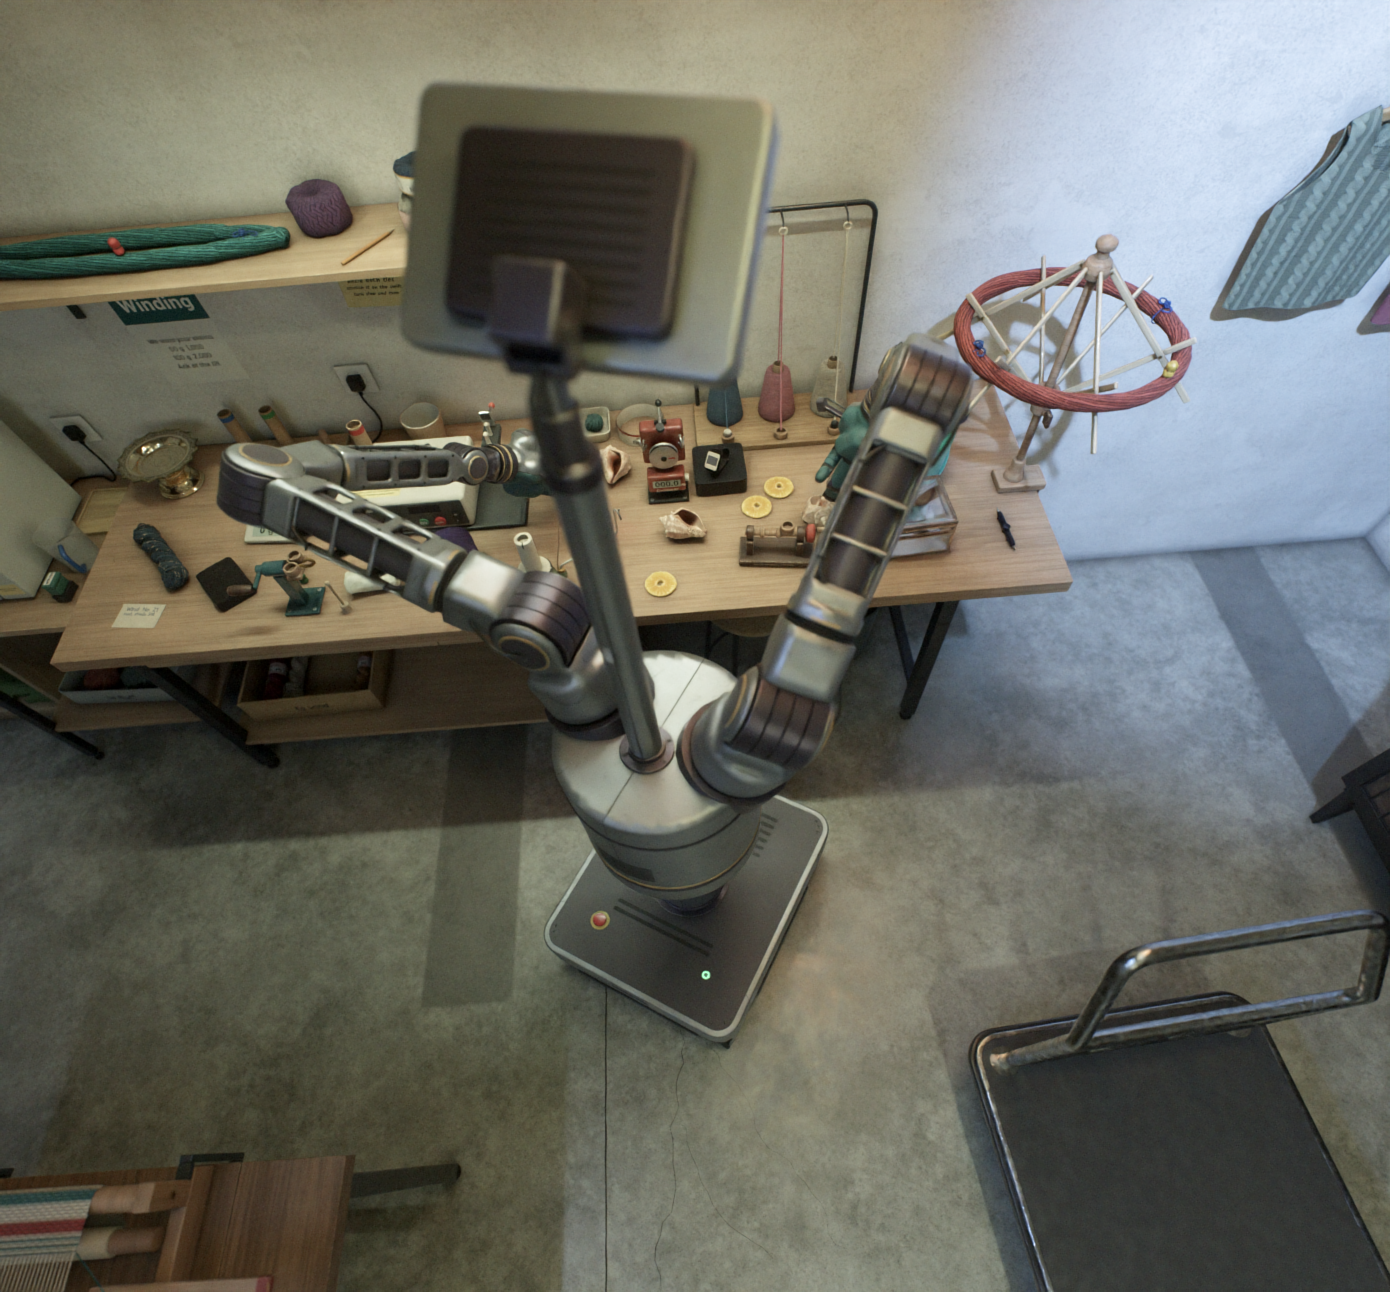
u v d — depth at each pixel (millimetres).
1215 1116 1679
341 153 1556
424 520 1885
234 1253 1281
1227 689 2535
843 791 2426
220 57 1410
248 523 1195
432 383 2033
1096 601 2745
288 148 1542
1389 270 1912
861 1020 2083
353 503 1189
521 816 2444
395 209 1623
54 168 1549
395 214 1613
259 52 1407
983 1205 1857
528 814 2446
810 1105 1986
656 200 600
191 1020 2180
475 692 2461
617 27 1405
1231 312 1988
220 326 1860
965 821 2353
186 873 2408
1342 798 2161
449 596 1144
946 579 1770
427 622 1790
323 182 1562
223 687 2506
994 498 1889
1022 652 2653
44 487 2046
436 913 2298
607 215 610
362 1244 1886
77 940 2317
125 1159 2010
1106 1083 1722
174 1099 2077
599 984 2168
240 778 2570
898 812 2380
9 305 1529
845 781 2443
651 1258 1840
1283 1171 1622
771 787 1174
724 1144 1952
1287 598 2706
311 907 2329
